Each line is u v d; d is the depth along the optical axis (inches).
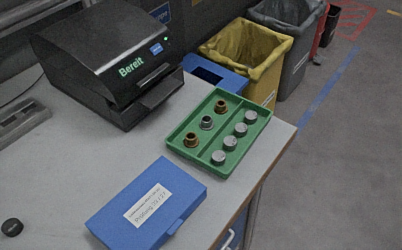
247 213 44.45
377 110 83.15
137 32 30.31
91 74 27.38
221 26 70.00
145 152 30.14
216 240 25.12
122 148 30.34
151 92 31.09
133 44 29.40
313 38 79.80
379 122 80.42
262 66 58.44
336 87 88.38
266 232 60.80
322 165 71.29
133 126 31.64
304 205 64.76
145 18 31.54
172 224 24.10
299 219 62.76
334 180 68.86
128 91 28.75
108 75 27.40
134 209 24.71
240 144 30.99
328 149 74.27
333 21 93.30
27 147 30.00
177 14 55.73
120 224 23.91
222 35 64.72
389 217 63.73
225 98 34.99
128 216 24.32
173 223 24.16
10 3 33.11
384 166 71.73
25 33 35.73
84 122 32.25
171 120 32.87
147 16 31.76
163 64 31.00
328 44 101.00
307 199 65.66
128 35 29.84
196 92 35.70
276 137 31.92
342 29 107.42
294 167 70.67
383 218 63.54
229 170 27.82
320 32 87.53
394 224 62.80
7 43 34.62
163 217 24.39
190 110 33.88
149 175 26.75
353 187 67.91
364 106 83.94
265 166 29.63
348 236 60.88
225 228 25.85
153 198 25.37
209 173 28.91
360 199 66.11
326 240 60.21
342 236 60.83
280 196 65.88
